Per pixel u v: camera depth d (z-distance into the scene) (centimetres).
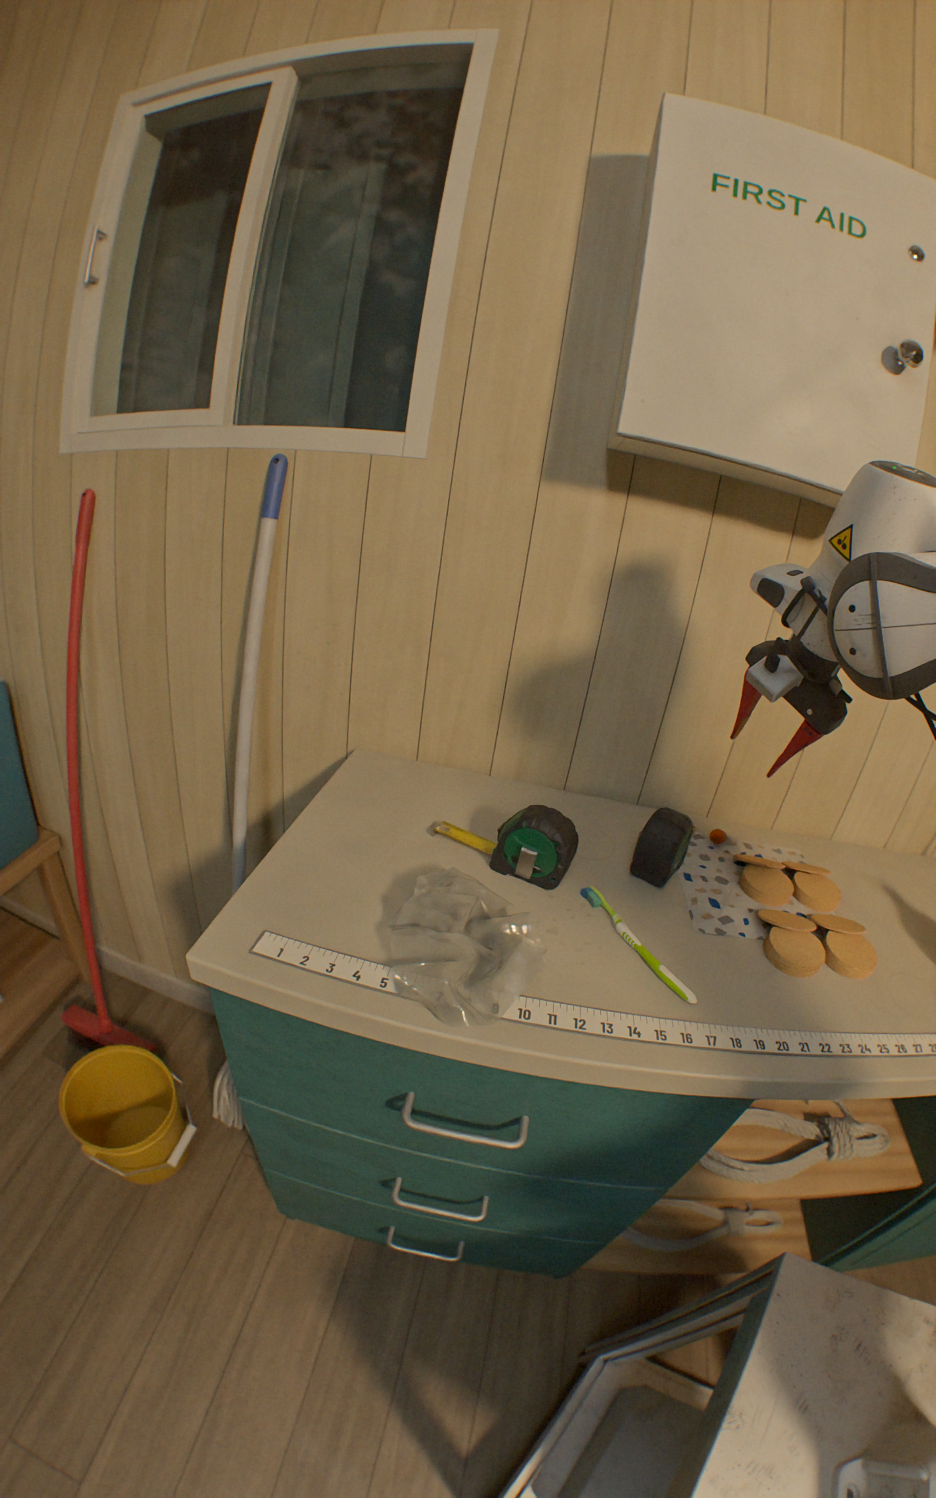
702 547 69.1
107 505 79.8
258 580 75.2
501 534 73.0
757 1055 41.7
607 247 55.2
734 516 66.6
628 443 57.6
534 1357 62.4
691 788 82.6
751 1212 81.9
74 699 86.0
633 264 55.6
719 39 36.4
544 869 60.2
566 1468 37.0
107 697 94.8
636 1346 48.3
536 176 52.0
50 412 74.2
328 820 68.1
